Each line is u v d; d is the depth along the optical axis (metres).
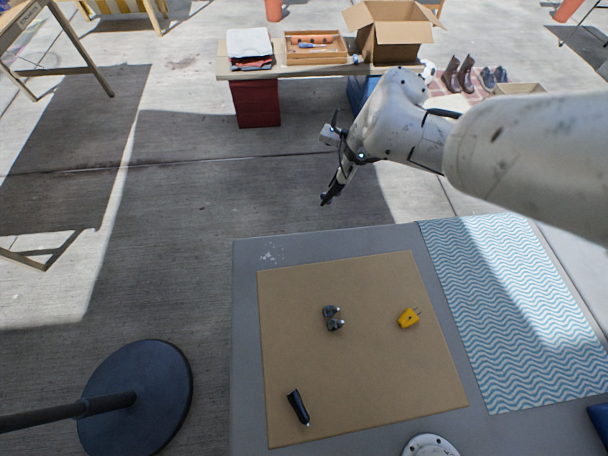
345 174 0.479
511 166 0.156
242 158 1.803
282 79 2.280
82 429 0.996
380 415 0.498
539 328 0.587
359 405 0.505
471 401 0.514
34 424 0.632
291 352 0.548
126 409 1.012
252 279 0.625
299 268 0.642
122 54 2.409
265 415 0.493
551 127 0.137
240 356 0.542
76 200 1.585
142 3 2.669
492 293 0.625
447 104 2.038
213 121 1.979
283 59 1.667
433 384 0.527
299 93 2.187
